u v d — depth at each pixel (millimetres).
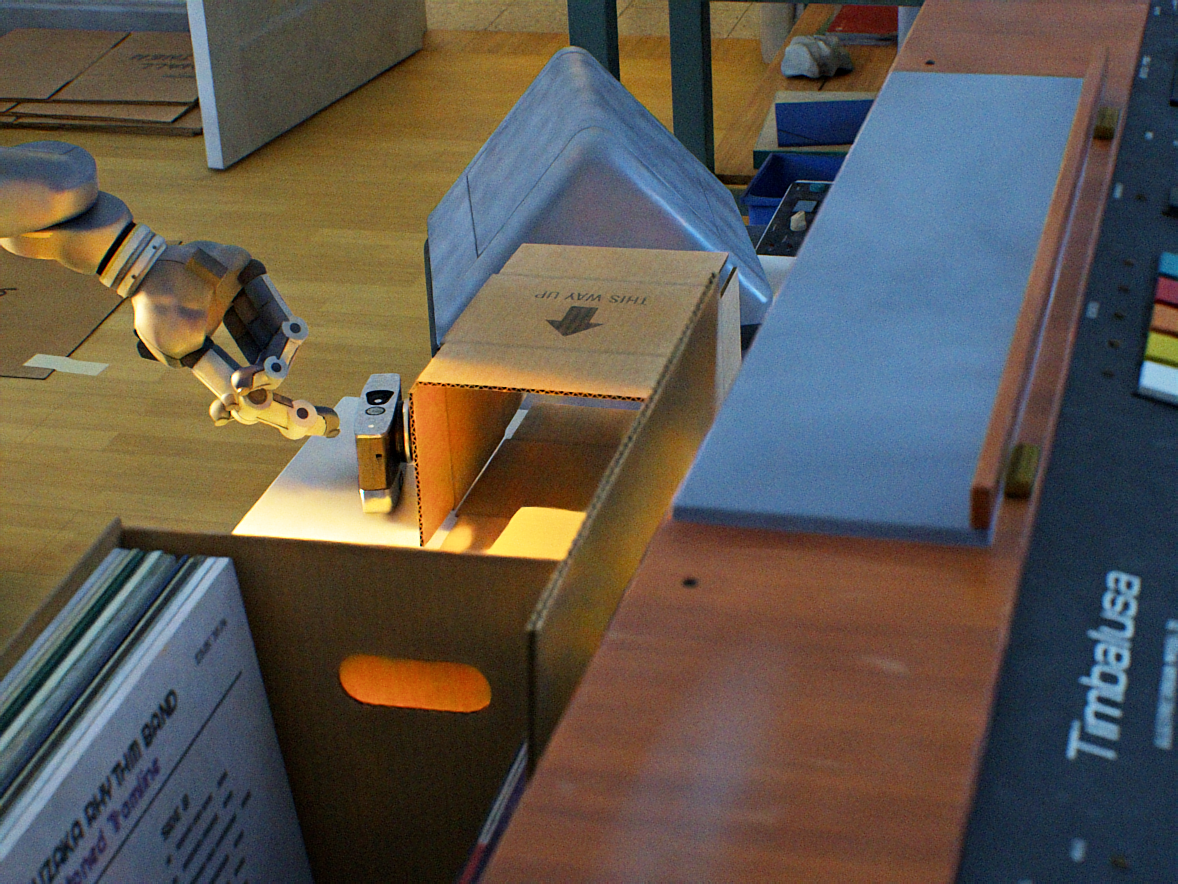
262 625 1323
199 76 4884
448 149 5026
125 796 1168
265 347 2016
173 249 1981
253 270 1992
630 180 2514
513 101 5283
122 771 1166
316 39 5210
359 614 1304
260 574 1309
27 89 5411
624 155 2512
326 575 1298
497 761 1325
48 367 4127
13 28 5918
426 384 1866
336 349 4140
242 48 4956
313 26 5191
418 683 1349
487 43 5663
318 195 4823
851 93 4478
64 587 1256
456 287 2587
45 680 1193
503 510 1998
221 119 4924
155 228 4707
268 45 5042
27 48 5699
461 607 1286
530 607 1275
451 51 5632
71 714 1167
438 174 4894
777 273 3111
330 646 1318
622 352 1890
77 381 4080
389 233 4615
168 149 5123
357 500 2039
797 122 4326
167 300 1965
